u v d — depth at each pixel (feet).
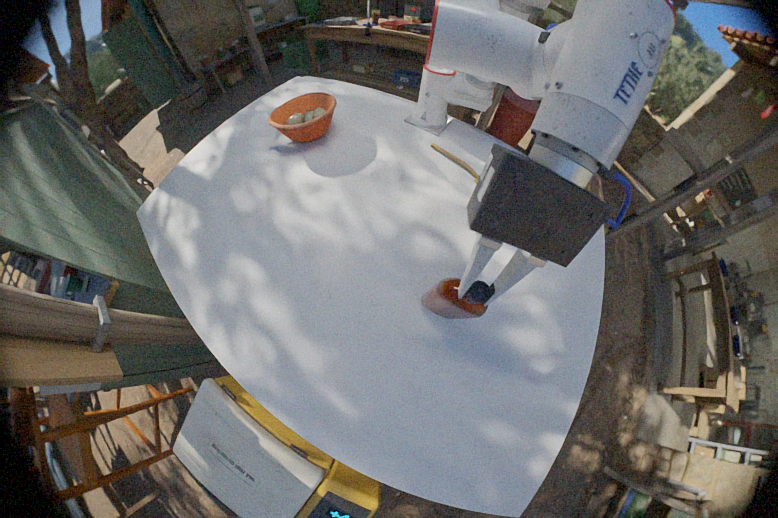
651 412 2.594
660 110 13.601
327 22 3.660
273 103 2.369
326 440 0.995
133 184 2.592
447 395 1.190
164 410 2.092
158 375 1.446
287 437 1.238
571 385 1.212
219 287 1.317
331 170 1.845
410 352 1.296
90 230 0.736
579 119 0.285
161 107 7.143
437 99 1.842
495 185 0.462
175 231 1.452
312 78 2.757
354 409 1.110
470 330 1.380
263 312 1.297
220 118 5.903
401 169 1.908
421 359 1.281
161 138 5.531
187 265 1.342
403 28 3.537
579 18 0.181
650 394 2.859
